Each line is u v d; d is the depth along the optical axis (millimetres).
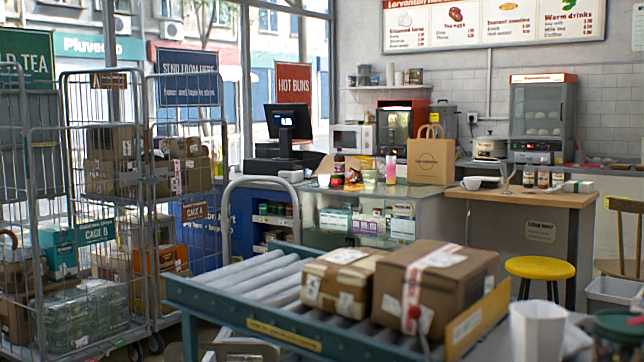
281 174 3433
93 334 2905
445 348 1260
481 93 5000
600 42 4436
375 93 5590
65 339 2776
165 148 3412
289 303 1637
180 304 1715
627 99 4369
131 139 3310
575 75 4445
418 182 3384
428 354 1217
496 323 1520
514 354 1235
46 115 3257
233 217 3681
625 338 1105
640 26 4272
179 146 3373
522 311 1261
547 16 4615
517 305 1257
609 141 4471
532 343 1181
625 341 1106
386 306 1424
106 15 3711
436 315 1353
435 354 1313
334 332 1373
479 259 1468
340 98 5830
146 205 3117
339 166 3311
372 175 3152
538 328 1168
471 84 5041
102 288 3016
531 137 4410
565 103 4265
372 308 1505
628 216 3991
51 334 2790
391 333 1419
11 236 2607
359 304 1469
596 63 4460
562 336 1185
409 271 1387
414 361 1286
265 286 1702
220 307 1623
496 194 2958
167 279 1741
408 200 2951
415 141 3367
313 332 1442
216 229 3463
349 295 1475
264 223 3684
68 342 2715
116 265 3393
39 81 3233
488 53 4917
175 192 3286
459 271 1368
